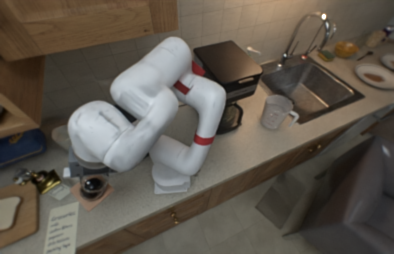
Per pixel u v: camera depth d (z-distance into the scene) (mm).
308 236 1094
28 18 353
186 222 1457
